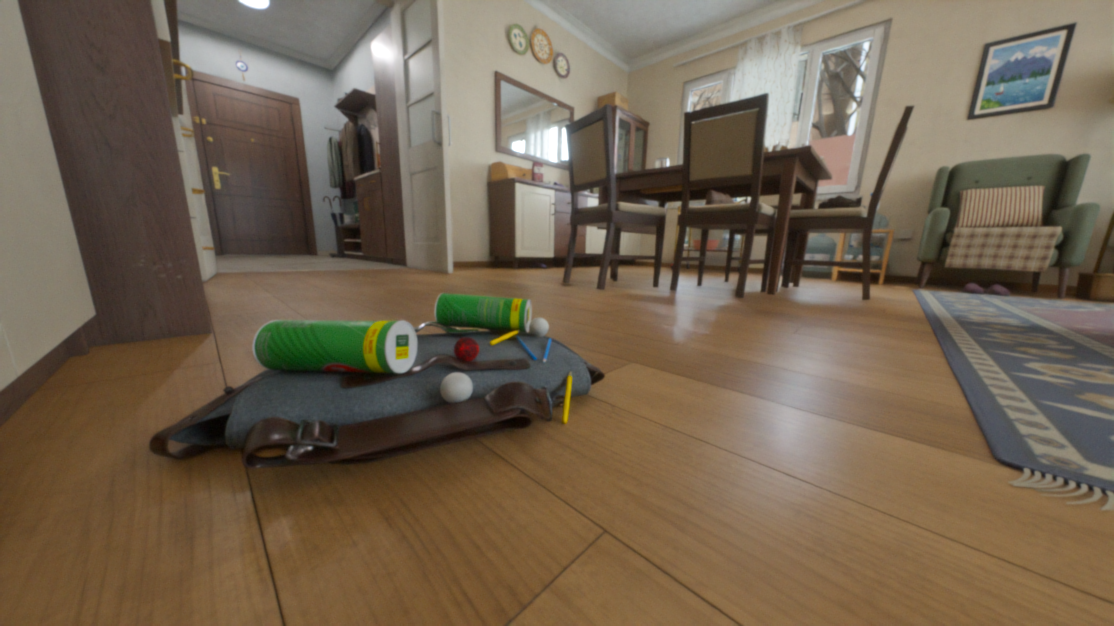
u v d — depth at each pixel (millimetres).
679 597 227
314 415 379
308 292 1509
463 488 323
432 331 900
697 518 295
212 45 4176
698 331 991
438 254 2723
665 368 670
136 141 694
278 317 1007
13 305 375
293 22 4076
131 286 719
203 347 712
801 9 3484
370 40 4036
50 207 530
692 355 759
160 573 231
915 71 3012
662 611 218
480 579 235
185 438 358
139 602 212
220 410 367
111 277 698
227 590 222
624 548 263
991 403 542
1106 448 418
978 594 234
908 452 404
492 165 3454
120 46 661
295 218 5033
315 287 1676
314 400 390
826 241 3601
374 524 278
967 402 551
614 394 543
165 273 751
